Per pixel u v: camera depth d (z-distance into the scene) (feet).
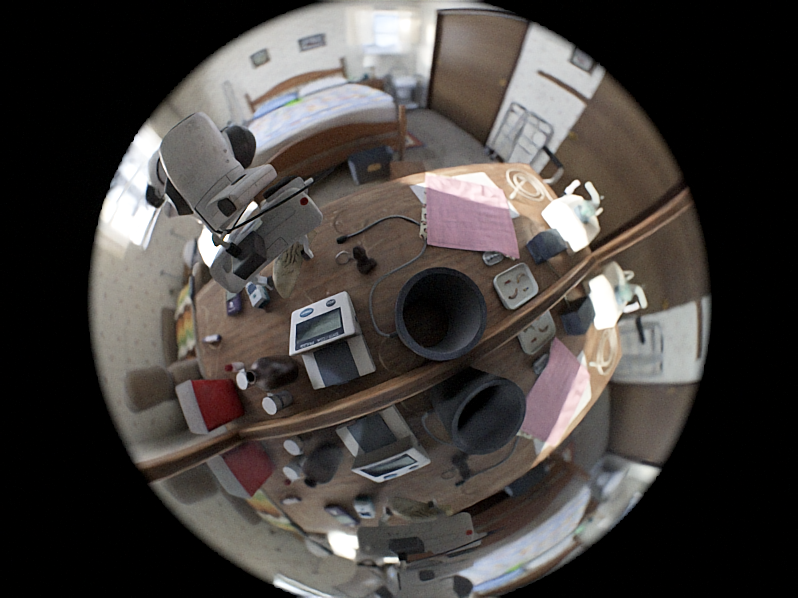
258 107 3.071
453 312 0.967
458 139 5.226
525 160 3.934
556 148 2.360
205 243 1.881
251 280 0.761
